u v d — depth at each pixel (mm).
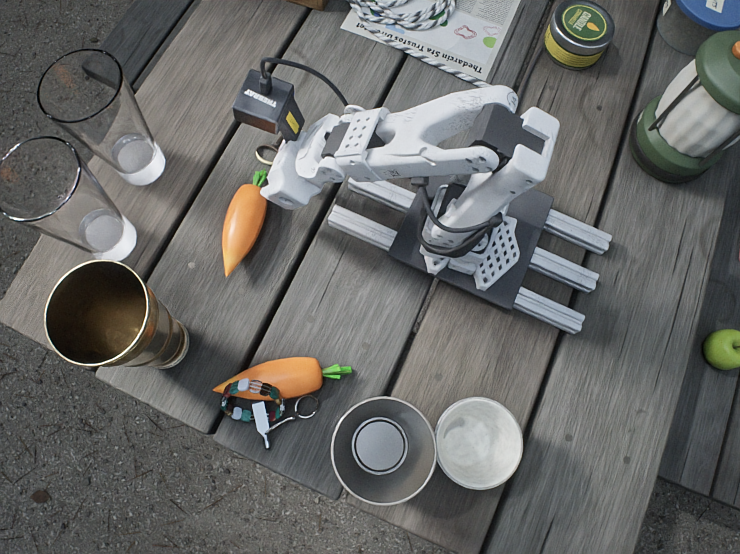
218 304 572
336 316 569
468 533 504
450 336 563
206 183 616
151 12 1079
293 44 676
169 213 604
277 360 524
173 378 547
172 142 632
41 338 558
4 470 1210
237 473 1219
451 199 440
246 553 1166
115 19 1618
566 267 568
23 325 562
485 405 488
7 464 1214
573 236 580
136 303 508
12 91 1536
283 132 461
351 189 609
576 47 627
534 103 652
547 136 329
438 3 689
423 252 525
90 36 1598
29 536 1166
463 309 572
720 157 580
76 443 1233
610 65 672
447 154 337
